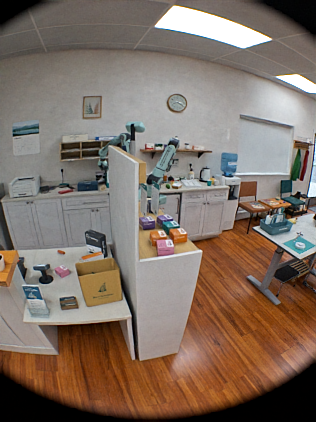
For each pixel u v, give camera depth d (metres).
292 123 3.681
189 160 3.318
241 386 0.906
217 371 1.113
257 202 3.651
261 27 1.288
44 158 2.700
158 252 0.962
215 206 3.049
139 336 1.114
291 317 1.547
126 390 0.960
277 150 3.883
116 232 1.416
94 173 2.982
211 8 1.139
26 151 2.582
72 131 2.689
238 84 3.073
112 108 2.730
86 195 2.567
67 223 2.630
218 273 2.438
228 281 2.274
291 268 2.058
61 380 0.957
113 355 1.310
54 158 2.743
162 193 2.846
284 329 1.417
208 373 1.106
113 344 1.431
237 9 1.056
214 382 1.003
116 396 0.891
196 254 0.971
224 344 1.397
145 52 2.522
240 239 3.246
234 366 1.134
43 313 0.941
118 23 1.565
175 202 2.843
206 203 2.977
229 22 1.355
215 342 1.434
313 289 1.848
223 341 1.433
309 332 1.269
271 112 3.442
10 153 2.515
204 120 3.152
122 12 1.312
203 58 2.705
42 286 1.169
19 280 1.012
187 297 1.075
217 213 3.105
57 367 1.083
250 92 3.183
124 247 1.147
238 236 3.346
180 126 3.086
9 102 2.249
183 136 3.154
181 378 1.082
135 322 1.133
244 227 3.665
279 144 3.849
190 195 2.867
